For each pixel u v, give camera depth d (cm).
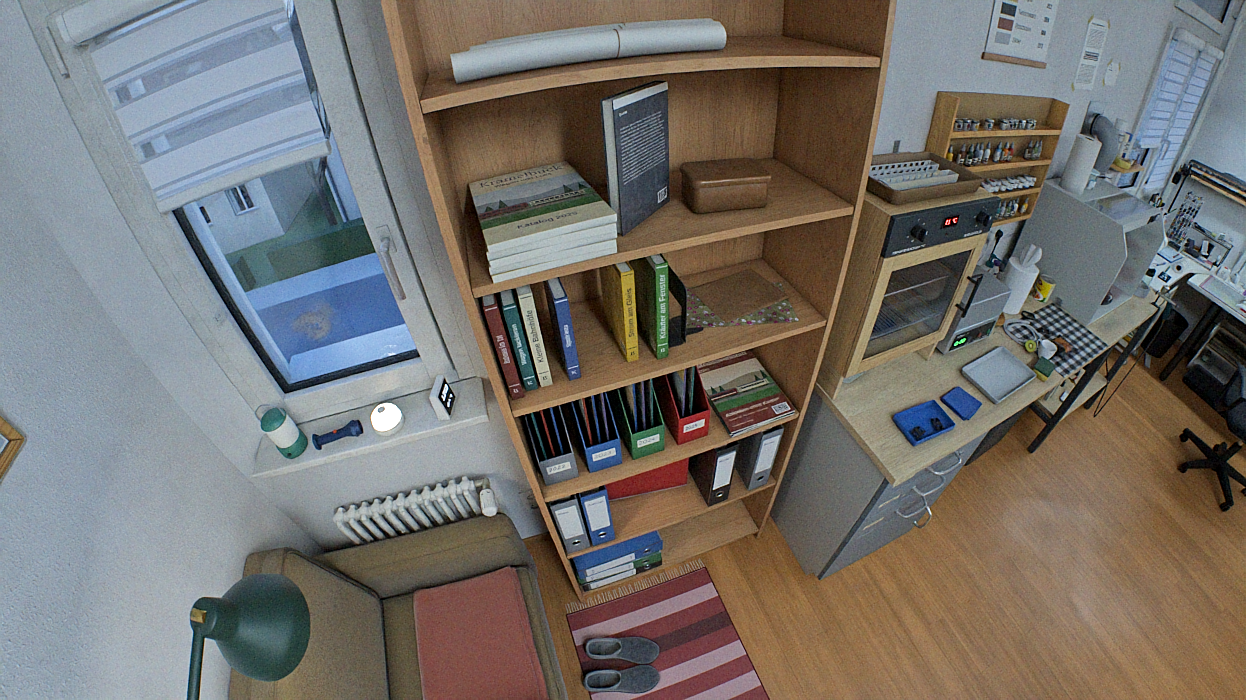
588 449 113.4
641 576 170.3
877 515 129.5
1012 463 194.0
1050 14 104.9
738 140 104.0
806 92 89.8
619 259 78.0
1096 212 130.0
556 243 72.6
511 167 91.8
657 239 80.1
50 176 55.3
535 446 117.1
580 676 147.7
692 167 87.2
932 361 139.2
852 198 87.3
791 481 167.5
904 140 121.7
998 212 150.7
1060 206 144.8
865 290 106.2
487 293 73.7
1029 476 186.5
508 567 139.2
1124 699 101.1
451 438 137.4
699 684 142.3
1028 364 133.4
